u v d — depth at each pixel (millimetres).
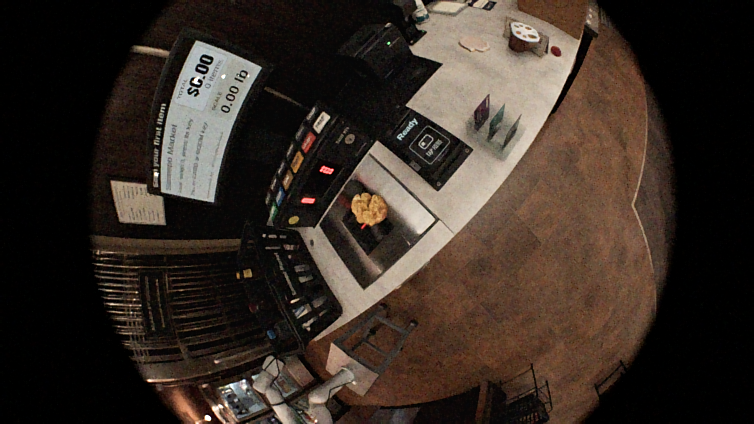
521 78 246
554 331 612
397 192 398
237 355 286
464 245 1104
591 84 425
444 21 336
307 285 426
